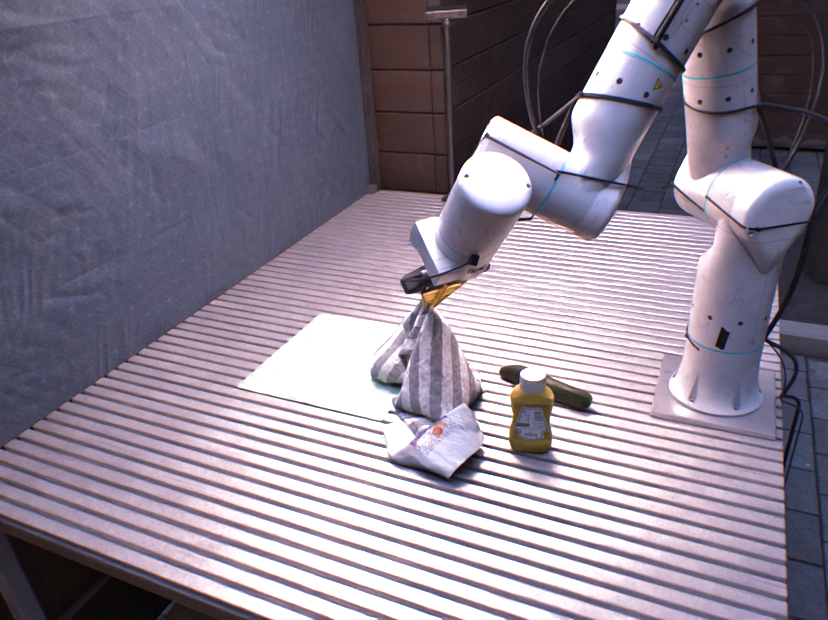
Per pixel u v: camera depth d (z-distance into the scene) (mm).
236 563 987
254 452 1208
